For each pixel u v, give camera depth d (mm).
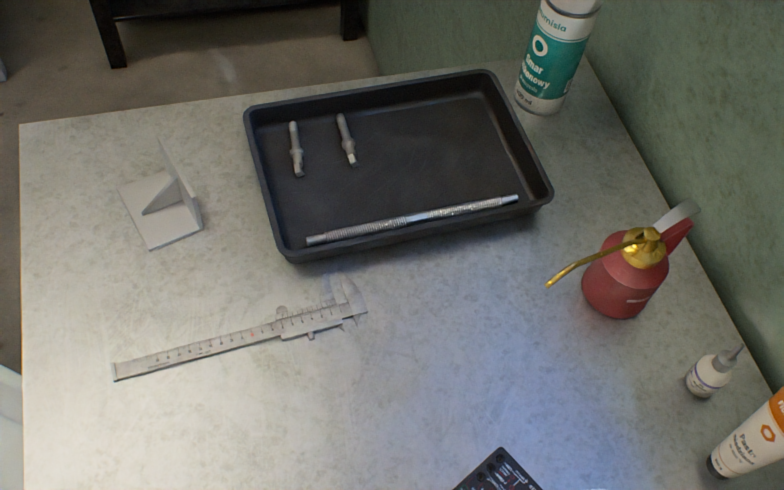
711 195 799
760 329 761
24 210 778
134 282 746
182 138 849
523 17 1171
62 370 690
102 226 777
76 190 798
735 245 775
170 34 2189
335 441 679
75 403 675
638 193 868
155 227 776
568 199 854
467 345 743
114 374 686
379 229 791
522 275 793
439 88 901
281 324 731
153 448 660
